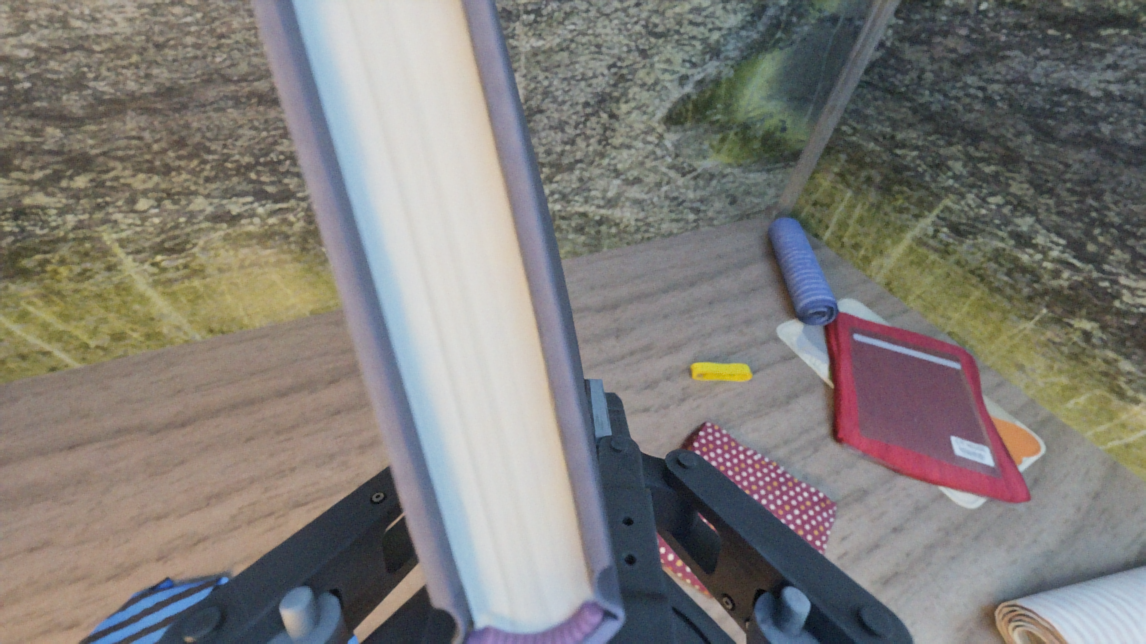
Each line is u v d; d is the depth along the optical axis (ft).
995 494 1.844
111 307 1.931
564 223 2.690
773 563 0.272
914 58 2.432
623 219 2.882
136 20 1.352
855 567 1.661
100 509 1.624
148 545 1.550
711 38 2.209
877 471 1.958
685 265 2.974
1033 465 2.036
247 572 0.250
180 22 1.394
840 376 2.252
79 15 1.297
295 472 1.774
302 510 1.671
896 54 2.510
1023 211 2.169
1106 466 2.059
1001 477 1.889
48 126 1.439
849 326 2.526
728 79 2.432
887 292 2.913
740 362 2.372
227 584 0.243
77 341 1.975
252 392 2.027
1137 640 1.351
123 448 1.796
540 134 2.195
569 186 2.504
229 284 2.080
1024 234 2.188
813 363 2.395
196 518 1.625
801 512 1.746
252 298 2.182
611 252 3.023
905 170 2.625
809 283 2.568
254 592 0.239
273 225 1.969
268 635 0.234
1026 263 2.210
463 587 0.169
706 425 2.012
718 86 2.437
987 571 1.684
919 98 2.460
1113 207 1.888
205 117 1.592
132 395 1.973
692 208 3.093
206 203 1.794
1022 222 2.183
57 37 1.310
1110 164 1.864
